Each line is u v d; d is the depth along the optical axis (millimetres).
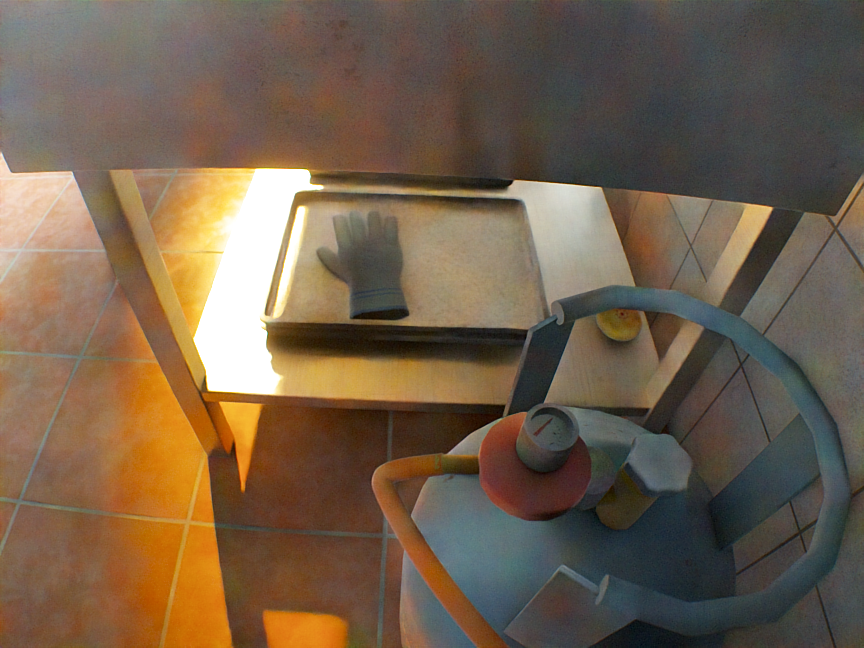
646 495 319
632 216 1152
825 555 243
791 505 592
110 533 768
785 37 340
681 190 450
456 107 400
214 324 807
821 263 564
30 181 1331
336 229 900
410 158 434
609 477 328
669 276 972
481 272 872
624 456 414
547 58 368
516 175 445
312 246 889
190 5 335
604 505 352
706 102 386
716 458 779
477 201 977
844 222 524
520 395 405
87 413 899
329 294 823
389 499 315
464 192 1050
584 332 839
